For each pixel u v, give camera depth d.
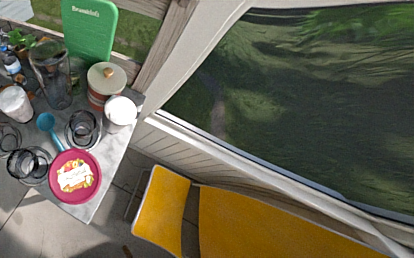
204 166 0.752
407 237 0.415
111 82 0.363
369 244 0.431
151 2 0.267
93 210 0.290
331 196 0.449
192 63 0.366
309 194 0.471
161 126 0.691
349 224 0.447
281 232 0.466
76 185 0.238
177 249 0.617
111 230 0.821
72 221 0.872
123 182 1.035
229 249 0.520
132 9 0.304
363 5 0.187
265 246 0.476
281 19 0.215
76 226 0.849
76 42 0.427
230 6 0.215
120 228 0.826
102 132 0.409
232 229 0.536
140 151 1.144
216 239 0.555
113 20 0.306
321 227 0.433
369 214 0.435
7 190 0.994
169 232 0.663
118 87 0.353
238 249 0.507
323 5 0.193
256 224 0.501
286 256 0.451
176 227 0.682
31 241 0.773
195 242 0.732
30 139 0.398
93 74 0.380
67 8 0.346
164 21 0.274
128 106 0.312
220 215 0.583
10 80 0.533
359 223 0.440
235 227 0.533
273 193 0.564
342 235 0.417
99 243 0.769
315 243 0.432
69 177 0.247
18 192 0.991
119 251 0.730
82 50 0.440
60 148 0.364
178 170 1.019
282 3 0.203
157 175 0.863
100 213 0.903
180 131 0.668
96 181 0.242
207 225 0.601
